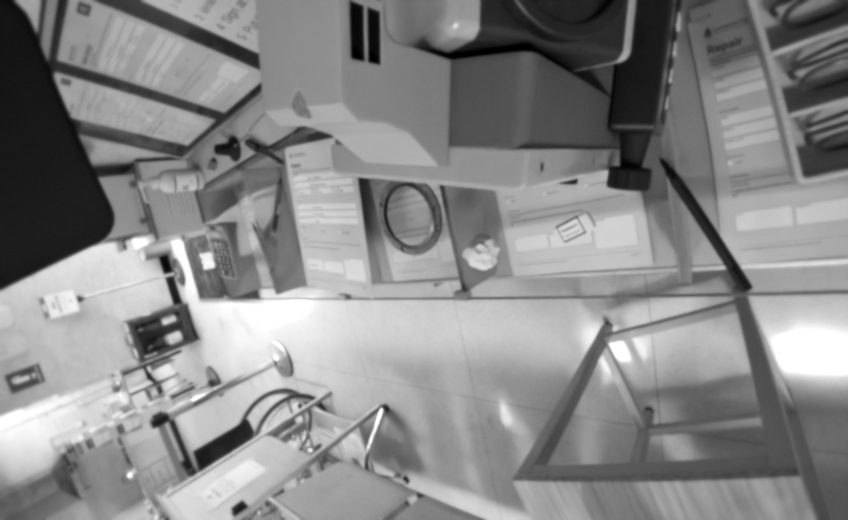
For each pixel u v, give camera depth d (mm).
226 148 807
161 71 604
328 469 1763
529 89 129
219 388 2453
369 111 112
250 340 3158
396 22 162
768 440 468
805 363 955
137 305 3759
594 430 1408
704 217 334
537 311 1431
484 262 470
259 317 2925
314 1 100
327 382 2530
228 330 3423
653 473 525
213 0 458
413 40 143
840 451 940
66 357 3222
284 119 127
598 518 581
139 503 6001
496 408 1678
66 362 3217
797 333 952
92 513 5499
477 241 471
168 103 714
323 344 2431
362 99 109
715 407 1127
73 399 5453
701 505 475
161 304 3949
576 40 128
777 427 481
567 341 1386
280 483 1655
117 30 491
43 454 5107
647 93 219
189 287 3823
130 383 6222
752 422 958
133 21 478
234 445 2176
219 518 1487
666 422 1233
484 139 141
